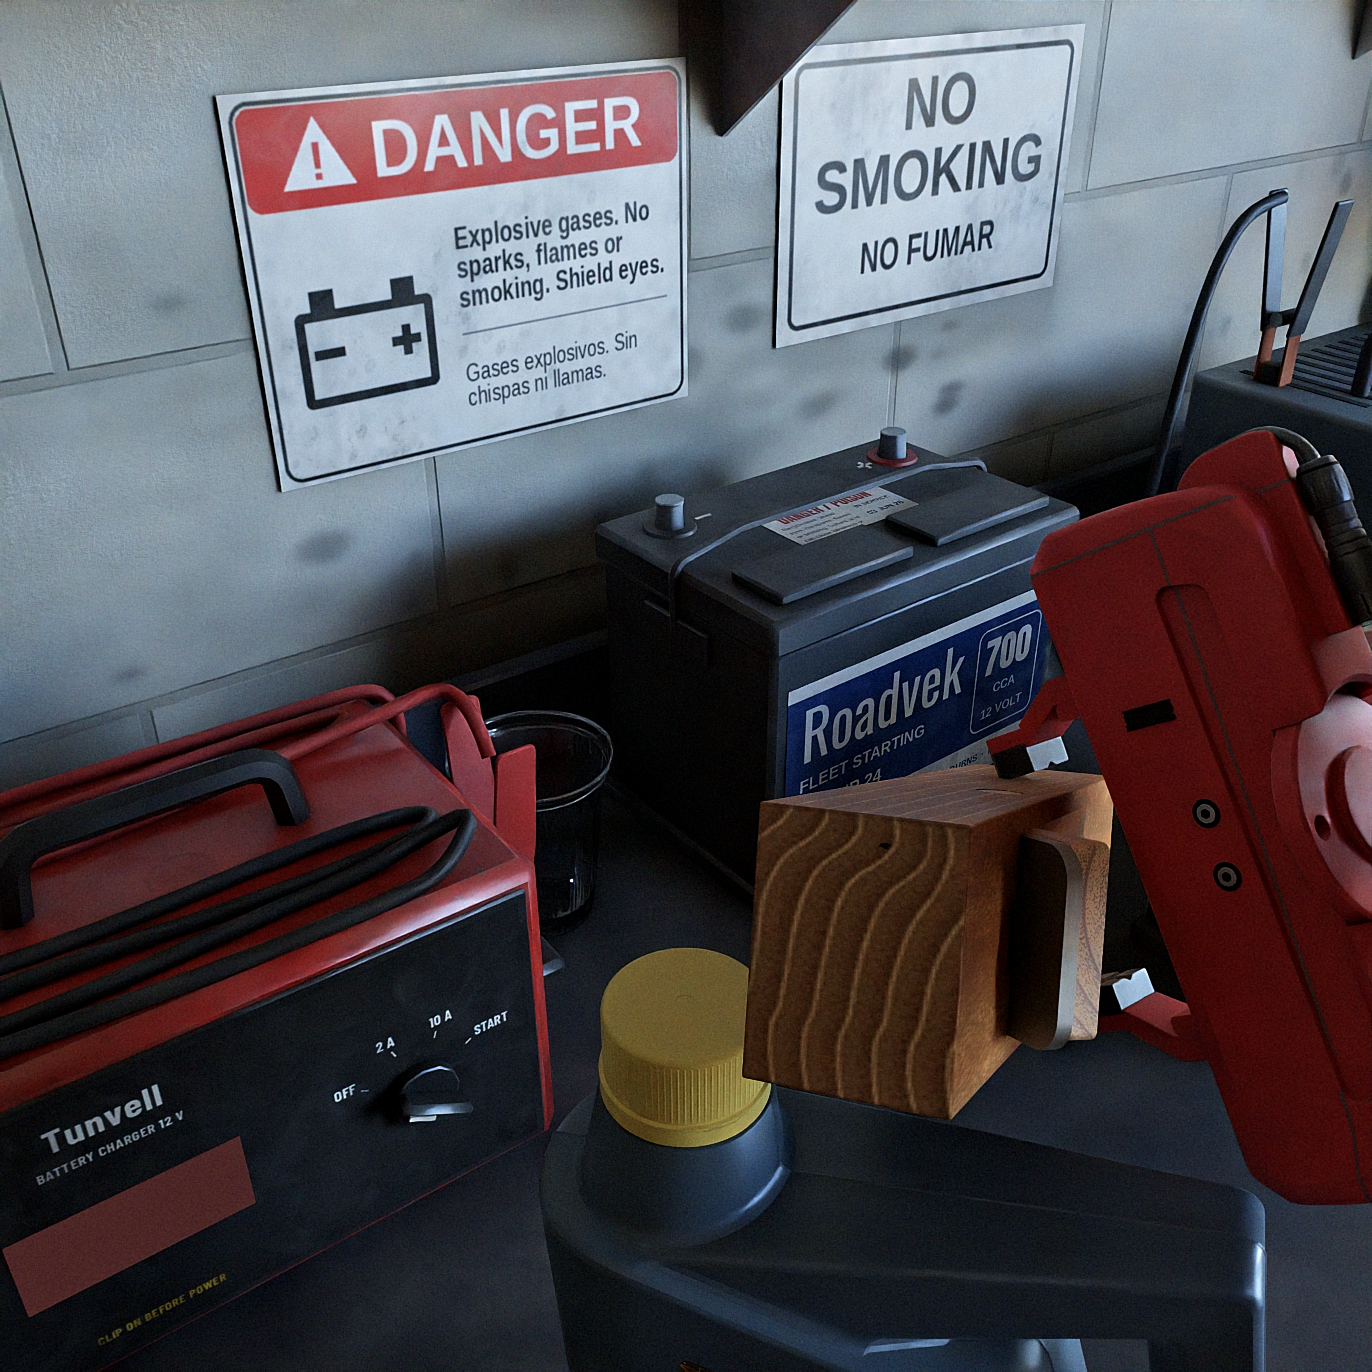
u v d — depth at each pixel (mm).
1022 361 1171
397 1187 617
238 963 525
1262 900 366
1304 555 355
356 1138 589
